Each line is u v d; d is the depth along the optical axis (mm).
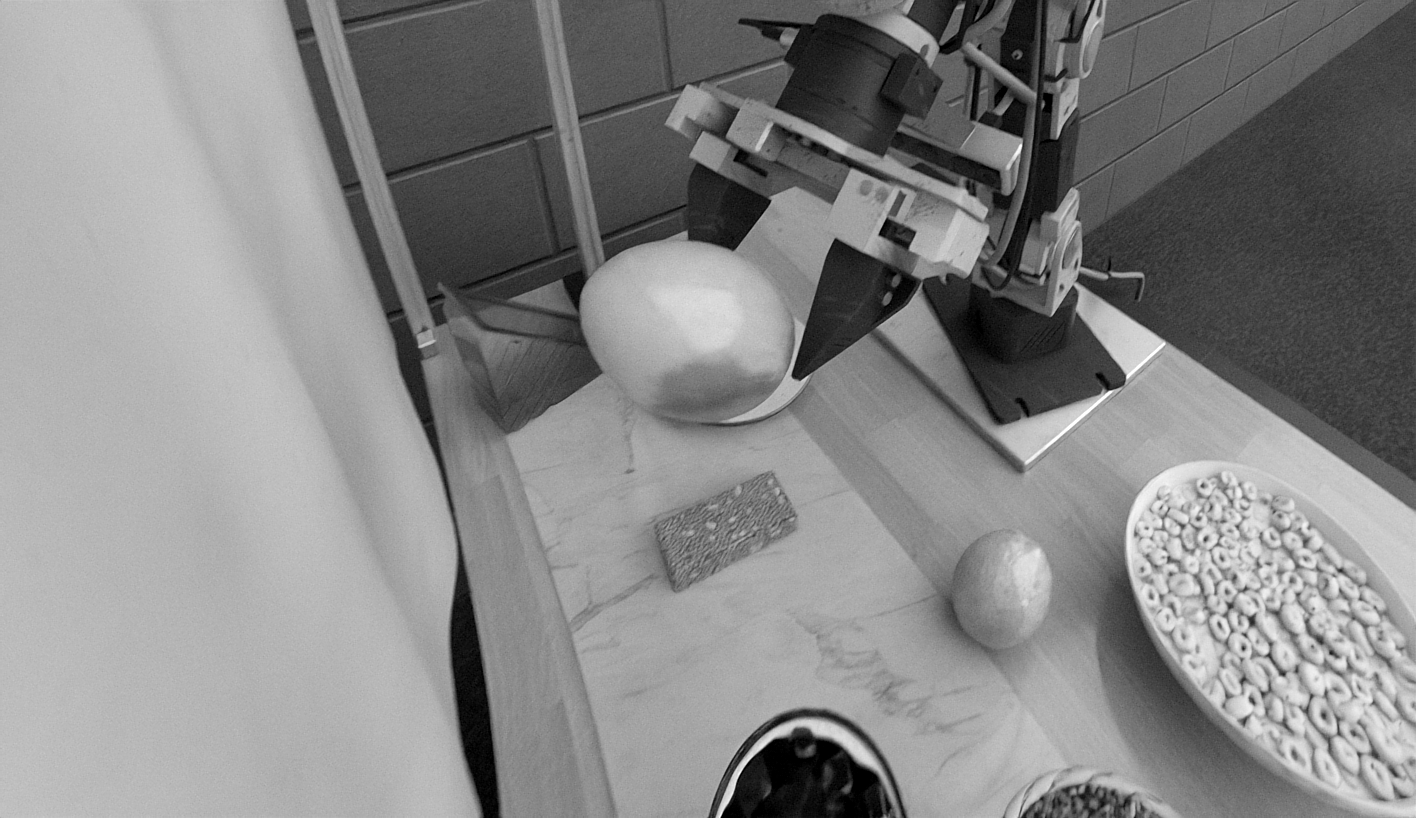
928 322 682
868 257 277
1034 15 484
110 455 117
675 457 557
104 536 108
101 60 159
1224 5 2042
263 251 269
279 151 326
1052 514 506
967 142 415
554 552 482
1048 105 518
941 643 427
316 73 760
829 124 304
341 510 244
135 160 165
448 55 843
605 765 379
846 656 422
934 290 711
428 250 893
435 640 392
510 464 548
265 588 178
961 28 332
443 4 824
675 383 245
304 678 191
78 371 116
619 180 1034
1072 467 541
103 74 159
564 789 372
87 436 112
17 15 135
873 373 641
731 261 282
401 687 270
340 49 551
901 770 374
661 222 1098
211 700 129
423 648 343
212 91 256
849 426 588
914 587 460
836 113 306
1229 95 2267
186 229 181
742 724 392
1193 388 604
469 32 851
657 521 506
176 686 118
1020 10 491
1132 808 324
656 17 995
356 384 365
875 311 288
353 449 324
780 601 453
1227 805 366
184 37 238
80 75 150
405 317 898
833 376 639
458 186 895
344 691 224
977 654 421
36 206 122
